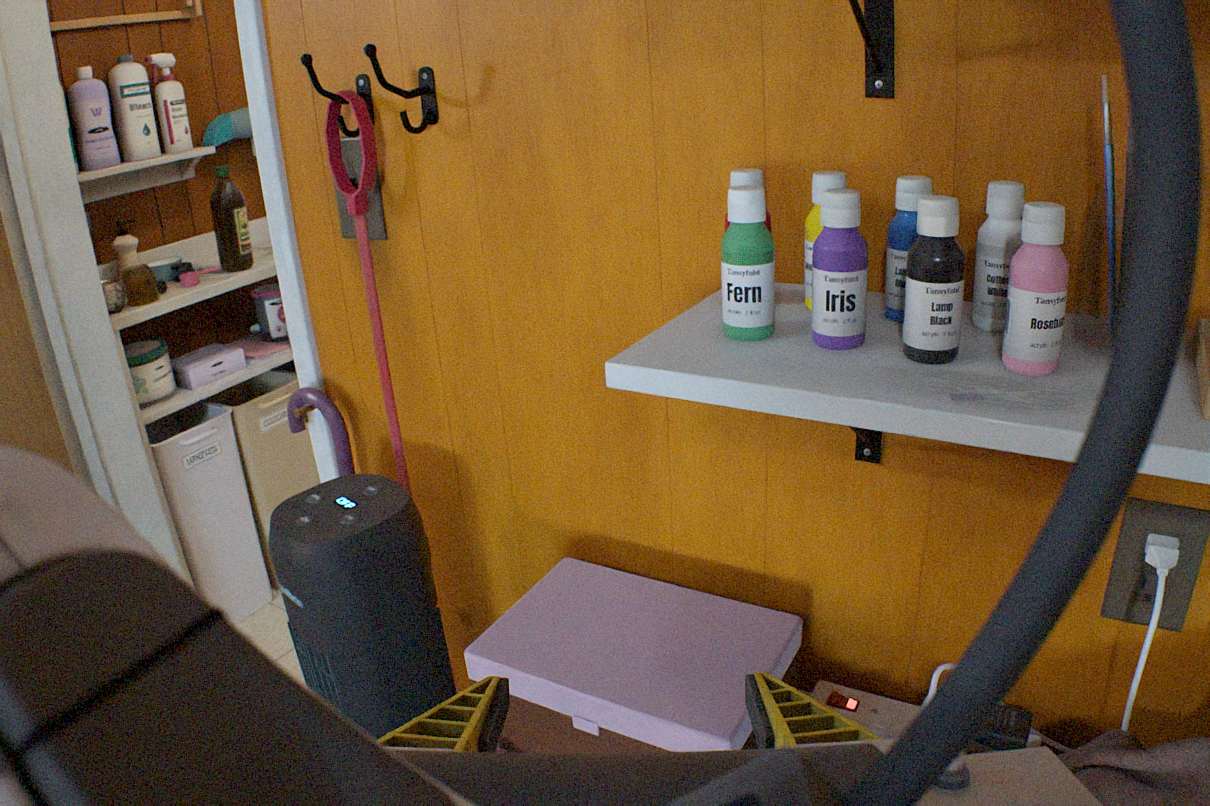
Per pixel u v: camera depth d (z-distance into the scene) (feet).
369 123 2.760
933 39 1.873
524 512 3.160
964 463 2.216
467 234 2.820
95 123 6.077
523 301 2.800
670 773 0.337
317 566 2.593
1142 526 1.990
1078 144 1.788
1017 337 1.573
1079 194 1.827
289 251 3.273
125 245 6.426
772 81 2.116
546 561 3.197
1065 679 2.265
